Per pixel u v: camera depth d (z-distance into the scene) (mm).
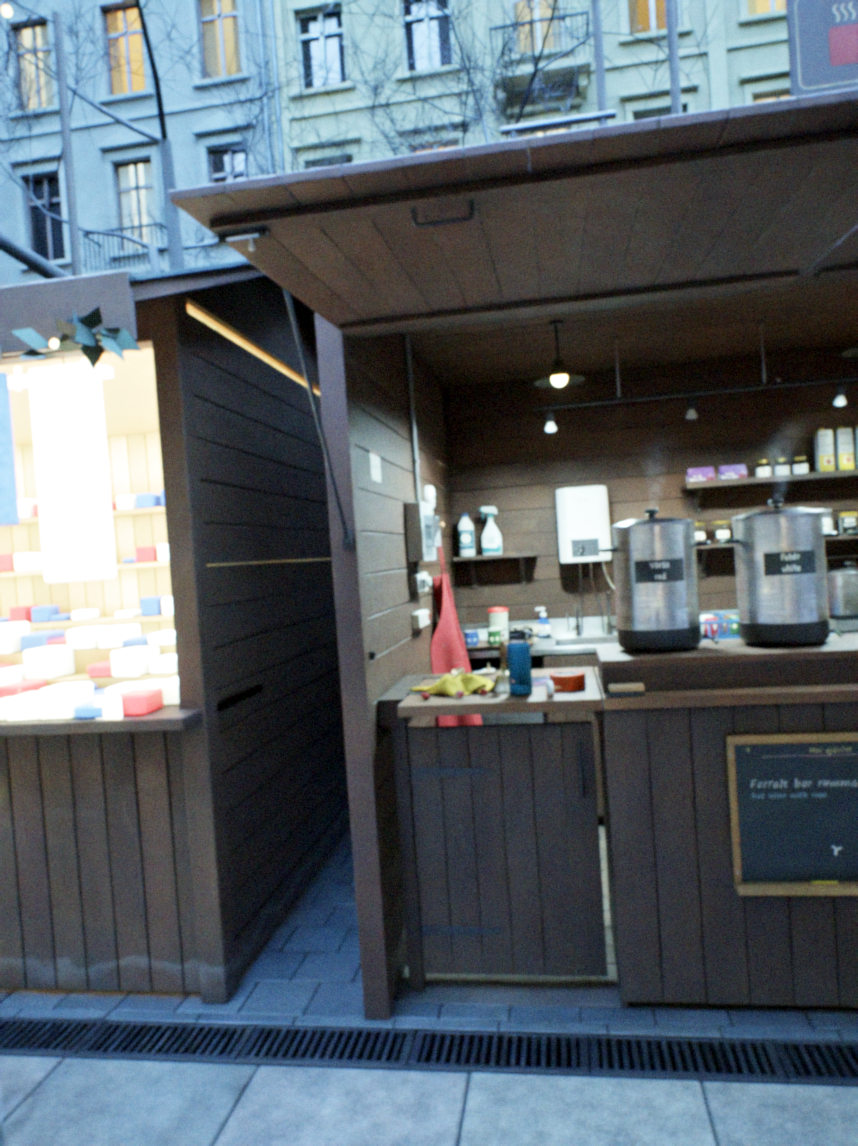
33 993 2776
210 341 2841
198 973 2663
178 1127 2058
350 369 2532
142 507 4784
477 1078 2169
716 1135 1910
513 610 4652
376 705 2592
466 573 4688
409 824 2603
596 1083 2117
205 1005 2625
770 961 2357
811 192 1521
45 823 2733
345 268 1769
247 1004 2615
